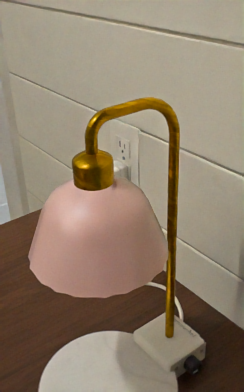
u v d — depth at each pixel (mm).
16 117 1020
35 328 632
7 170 1136
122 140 700
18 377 563
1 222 2301
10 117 1018
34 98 914
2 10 903
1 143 1108
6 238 822
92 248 376
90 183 384
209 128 549
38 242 406
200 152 575
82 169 380
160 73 588
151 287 695
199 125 561
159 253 411
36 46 837
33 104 927
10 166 1109
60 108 839
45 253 396
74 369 548
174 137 438
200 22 508
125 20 611
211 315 640
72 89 782
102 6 641
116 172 703
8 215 2308
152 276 399
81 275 380
